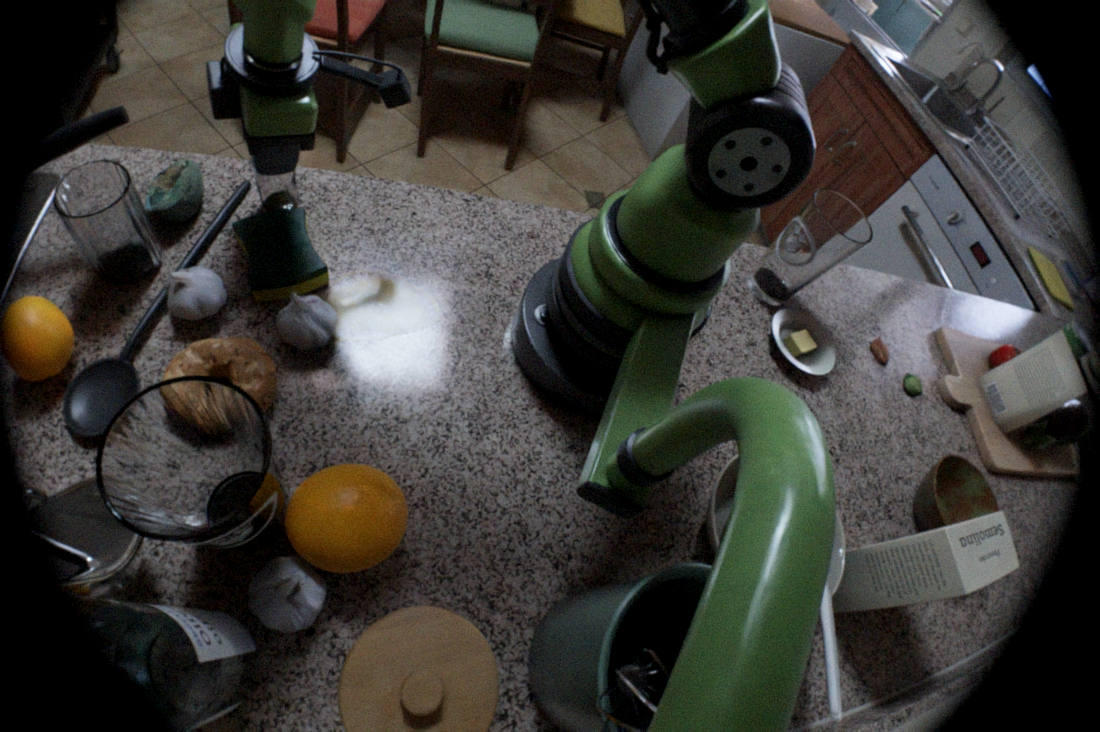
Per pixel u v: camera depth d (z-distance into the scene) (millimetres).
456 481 406
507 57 1656
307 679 303
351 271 479
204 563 318
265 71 324
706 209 309
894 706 375
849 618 444
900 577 364
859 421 587
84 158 447
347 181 537
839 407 589
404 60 2178
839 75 1760
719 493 453
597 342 403
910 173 1460
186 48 1822
